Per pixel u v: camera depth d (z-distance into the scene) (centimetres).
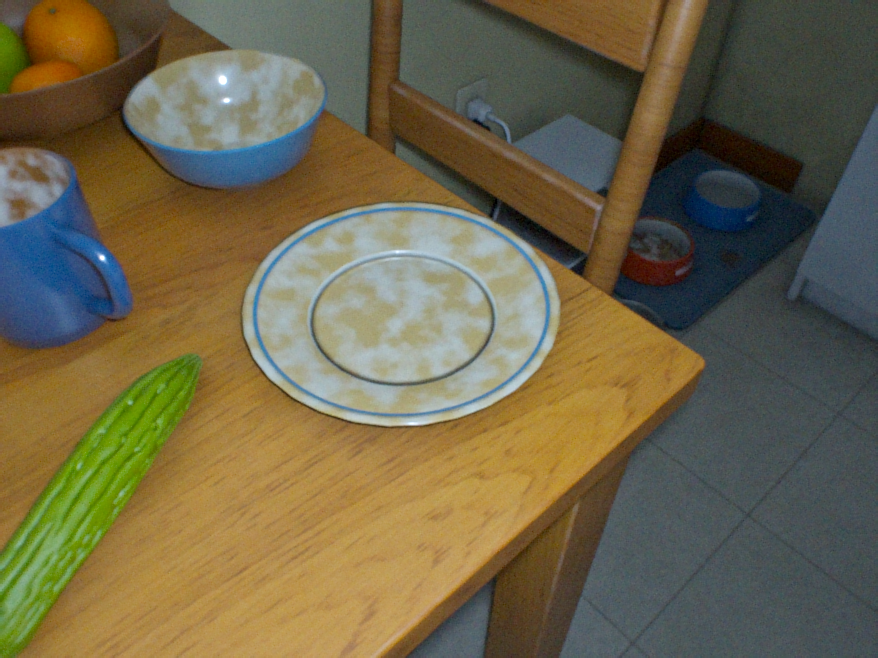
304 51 96.6
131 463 37.6
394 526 38.6
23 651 34.1
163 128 58.6
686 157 190.6
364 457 41.5
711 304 154.1
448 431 42.7
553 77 137.1
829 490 125.6
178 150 50.8
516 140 140.1
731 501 124.0
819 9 157.5
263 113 62.1
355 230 52.6
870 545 118.8
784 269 163.5
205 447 41.8
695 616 110.7
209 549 37.6
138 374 45.4
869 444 132.1
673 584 114.0
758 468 128.4
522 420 43.3
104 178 59.0
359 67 104.3
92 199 57.2
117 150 61.7
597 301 50.1
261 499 39.6
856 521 121.7
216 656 34.1
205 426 42.8
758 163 184.3
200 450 41.7
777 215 175.9
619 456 44.1
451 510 39.3
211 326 48.2
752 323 152.2
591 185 123.9
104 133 63.4
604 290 70.5
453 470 41.0
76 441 42.0
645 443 131.7
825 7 156.4
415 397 42.8
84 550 35.6
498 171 74.7
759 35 169.7
